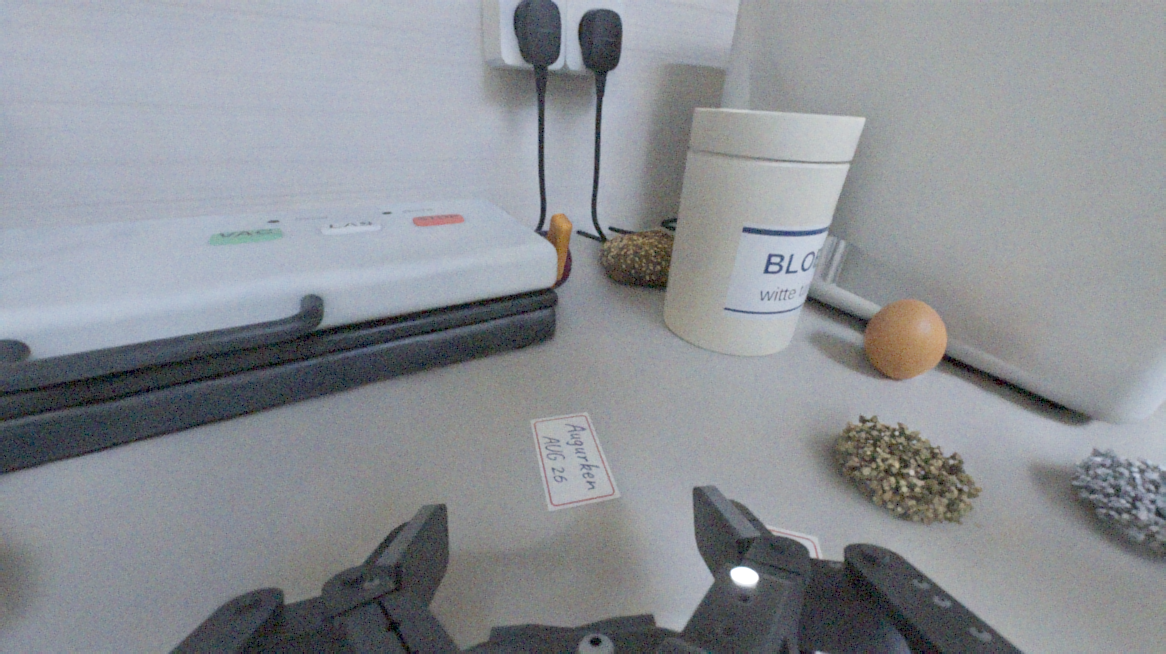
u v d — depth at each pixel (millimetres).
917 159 288
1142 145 207
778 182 244
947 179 276
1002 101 246
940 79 269
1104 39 210
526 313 278
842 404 260
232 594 147
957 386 284
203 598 146
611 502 188
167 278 190
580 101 477
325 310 209
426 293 231
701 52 527
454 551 165
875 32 294
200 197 351
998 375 276
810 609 89
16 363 144
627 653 69
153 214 341
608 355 297
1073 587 164
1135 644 147
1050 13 224
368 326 230
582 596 152
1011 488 207
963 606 74
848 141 241
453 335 255
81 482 184
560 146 489
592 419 237
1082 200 227
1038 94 233
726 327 294
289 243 238
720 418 243
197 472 192
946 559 172
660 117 539
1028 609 156
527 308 273
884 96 297
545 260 260
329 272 207
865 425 213
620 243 422
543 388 260
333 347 222
